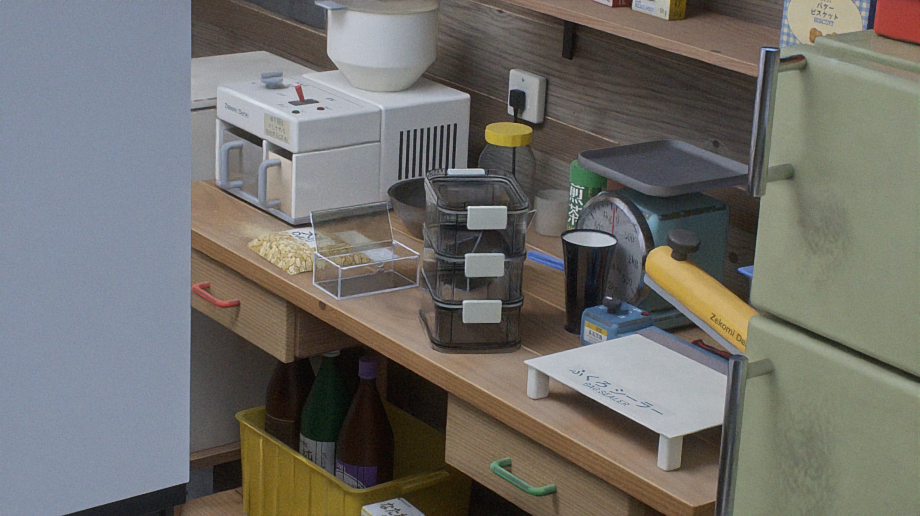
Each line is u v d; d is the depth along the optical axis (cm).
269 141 341.3
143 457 222.6
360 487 348.2
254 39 431.6
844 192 213.6
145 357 218.8
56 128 203.9
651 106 330.7
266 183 338.8
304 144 335.0
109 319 214.5
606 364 272.2
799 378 223.6
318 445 356.5
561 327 300.0
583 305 295.0
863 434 217.1
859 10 273.5
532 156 358.9
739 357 223.9
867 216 211.5
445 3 373.1
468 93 371.3
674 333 299.7
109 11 203.8
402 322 298.6
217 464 433.0
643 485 250.0
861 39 221.8
